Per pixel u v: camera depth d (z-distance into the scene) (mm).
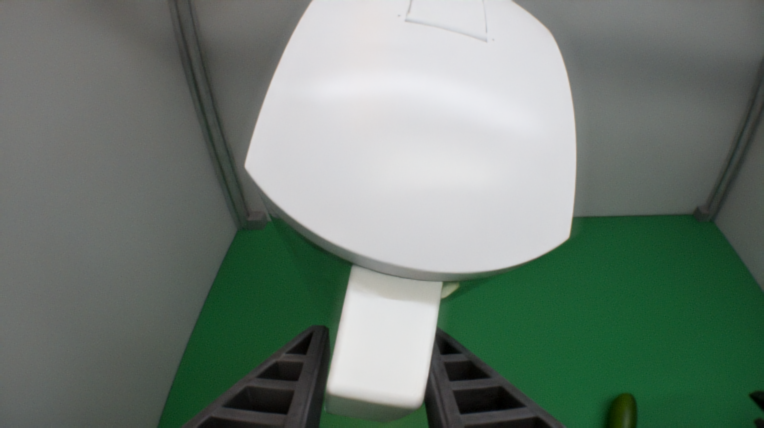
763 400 241
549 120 93
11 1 238
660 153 750
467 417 66
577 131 744
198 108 717
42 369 302
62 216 369
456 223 83
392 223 83
